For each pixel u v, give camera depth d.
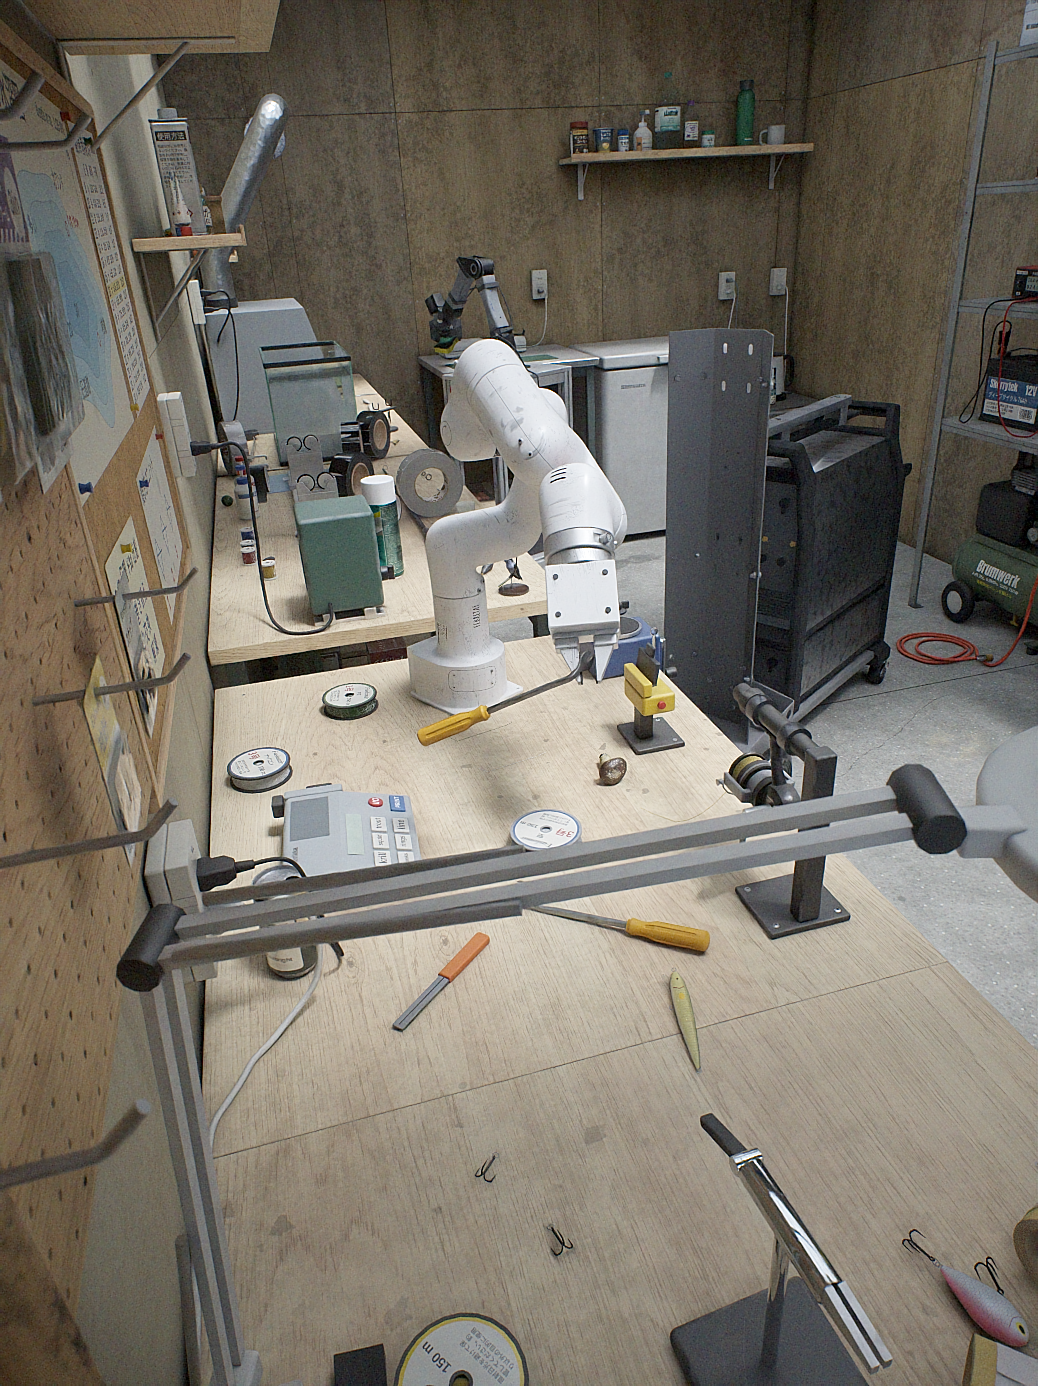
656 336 4.625
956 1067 0.789
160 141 1.549
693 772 1.223
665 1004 0.868
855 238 4.176
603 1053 0.822
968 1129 0.736
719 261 4.553
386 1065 0.822
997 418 3.122
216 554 1.972
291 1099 0.795
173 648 1.057
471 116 4.003
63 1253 0.367
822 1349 0.588
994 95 3.308
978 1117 0.745
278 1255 0.675
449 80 3.925
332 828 1.061
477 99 3.983
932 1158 0.715
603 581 0.975
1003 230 3.370
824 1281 0.485
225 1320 0.511
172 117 1.596
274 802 1.120
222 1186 0.726
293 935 0.354
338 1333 0.625
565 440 1.047
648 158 4.099
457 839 1.118
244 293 4.054
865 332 4.220
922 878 2.145
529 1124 0.761
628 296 4.505
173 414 1.439
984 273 3.490
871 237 4.071
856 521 2.574
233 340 2.979
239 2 0.923
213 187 3.859
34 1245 0.238
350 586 1.565
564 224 4.289
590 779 1.221
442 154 4.034
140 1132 0.608
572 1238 0.674
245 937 0.367
